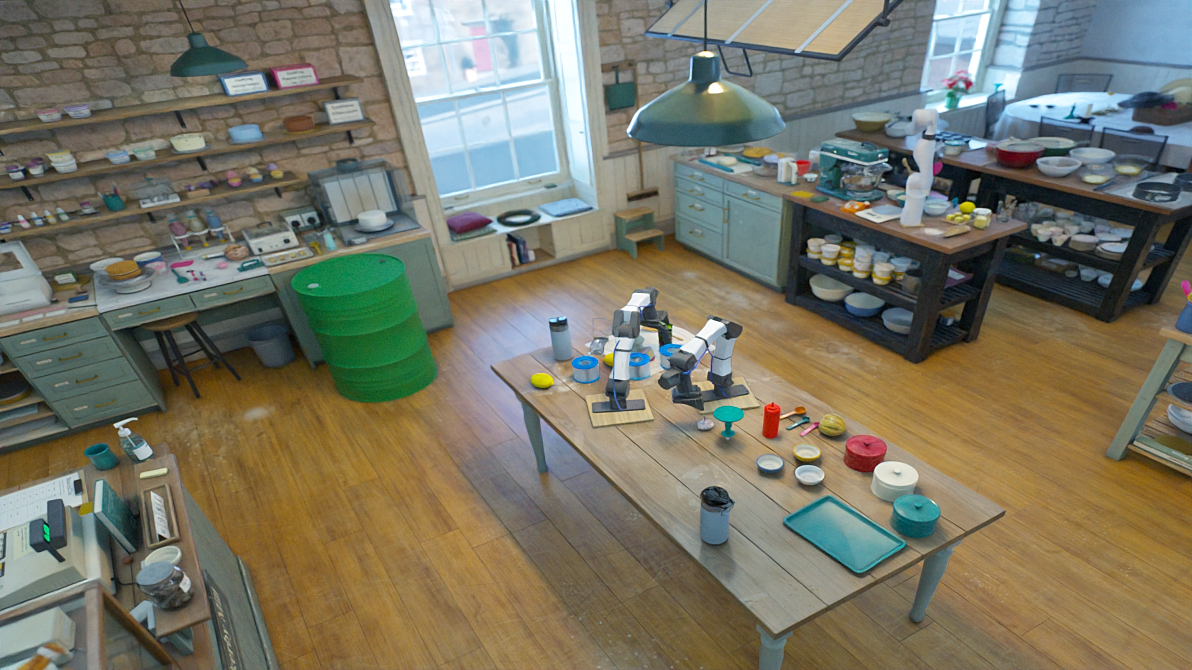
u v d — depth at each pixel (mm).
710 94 1879
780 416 2798
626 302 5239
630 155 5677
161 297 3957
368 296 3876
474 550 3246
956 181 5048
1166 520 3150
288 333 5112
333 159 4675
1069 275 4966
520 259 5768
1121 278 4396
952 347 4457
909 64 6636
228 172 4324
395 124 4743
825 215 4442
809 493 2432
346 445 3973
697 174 5312
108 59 3837
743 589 2104
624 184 5802
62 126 3695
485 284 5646
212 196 4211
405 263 4571
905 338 4427
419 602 3010
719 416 2607
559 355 3218
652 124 1908
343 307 3871
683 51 5455
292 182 4383
